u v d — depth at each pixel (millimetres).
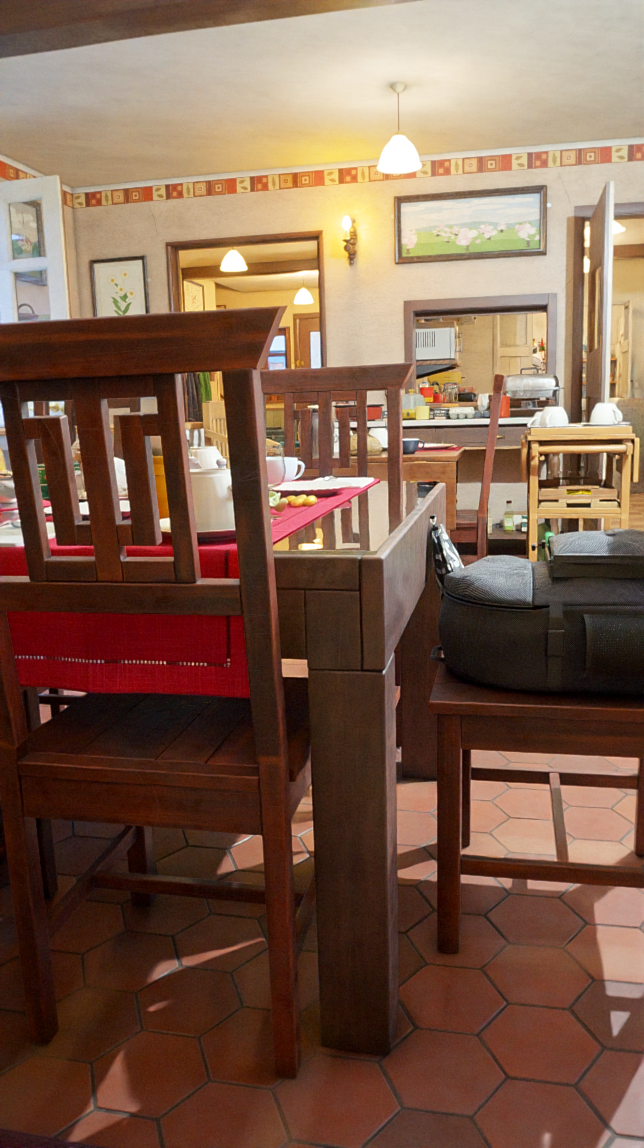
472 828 1943
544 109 4596
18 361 1008
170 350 970
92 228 5945
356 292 5654
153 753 1222
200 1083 1217
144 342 971
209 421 3734
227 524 1231
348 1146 1103
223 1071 1239
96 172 5552
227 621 1180
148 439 1038
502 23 3526
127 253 5927
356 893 1217
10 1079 1231
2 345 1005
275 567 1148
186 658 1193
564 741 1384
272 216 5673
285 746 1134
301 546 1219
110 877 1444
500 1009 1354
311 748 1189
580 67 4015
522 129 4931
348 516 1541
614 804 2037
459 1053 1261
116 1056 1274
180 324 958
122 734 1298
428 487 2064
